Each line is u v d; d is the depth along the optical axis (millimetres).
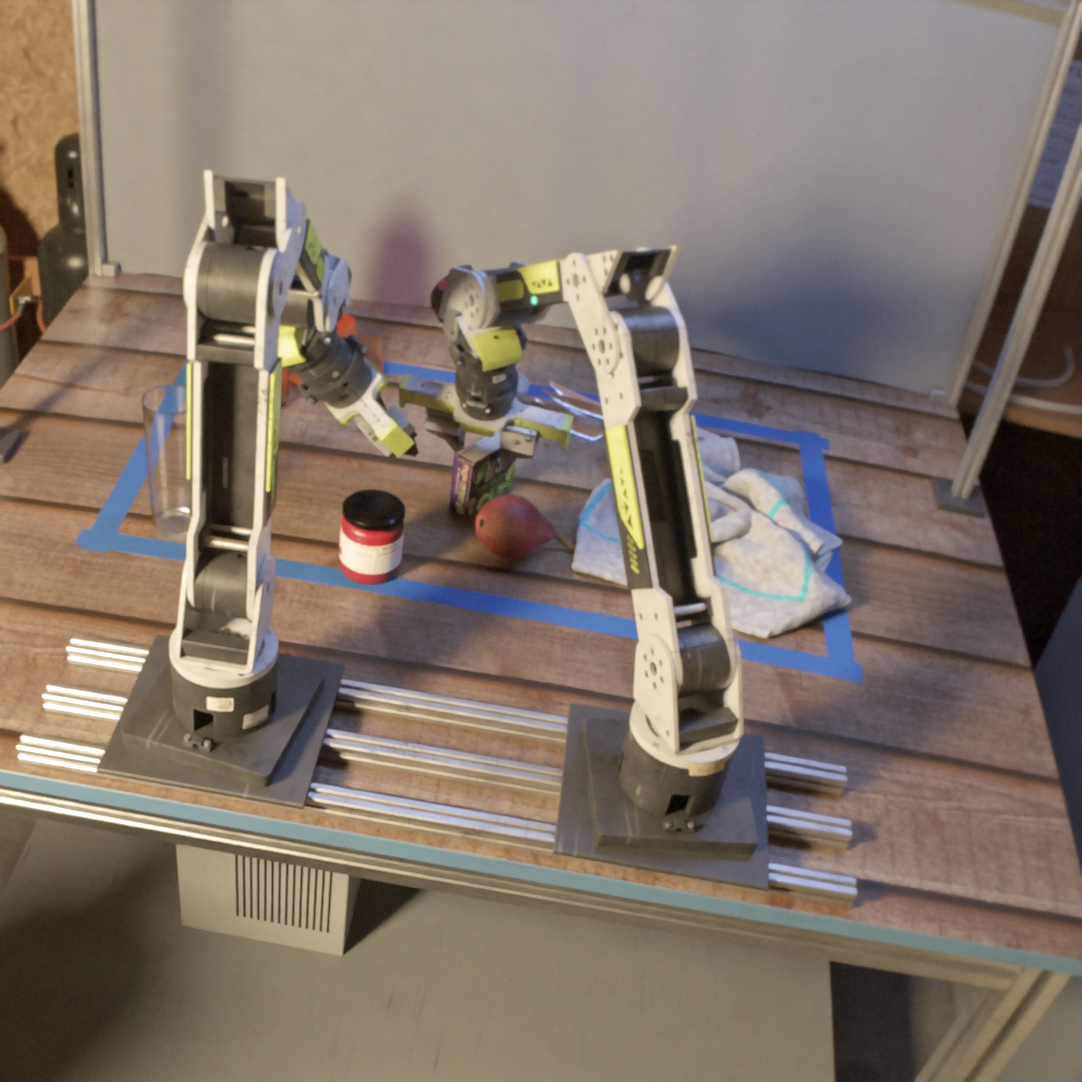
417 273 1805
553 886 1181
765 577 1418
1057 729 1877
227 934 1939
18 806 1249
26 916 1944
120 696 1242
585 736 1203
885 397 1748
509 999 1882
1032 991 1172
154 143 1734
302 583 1399
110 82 1679
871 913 1129
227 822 1190
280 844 1224
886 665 1356
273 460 1061
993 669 1362
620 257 999
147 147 1741
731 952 1952
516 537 1398
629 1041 1841
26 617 1345
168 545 1434
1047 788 1244
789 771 1214
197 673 1135
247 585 1108
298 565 1419
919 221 1596
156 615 1354
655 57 1525
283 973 1897
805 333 1746
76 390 1649
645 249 1056
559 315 1808
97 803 1223
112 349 1723
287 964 1908
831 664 1351
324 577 1407
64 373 1678
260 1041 1819
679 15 1480
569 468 1572
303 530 1462
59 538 1437
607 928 1975
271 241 1079
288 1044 1818
